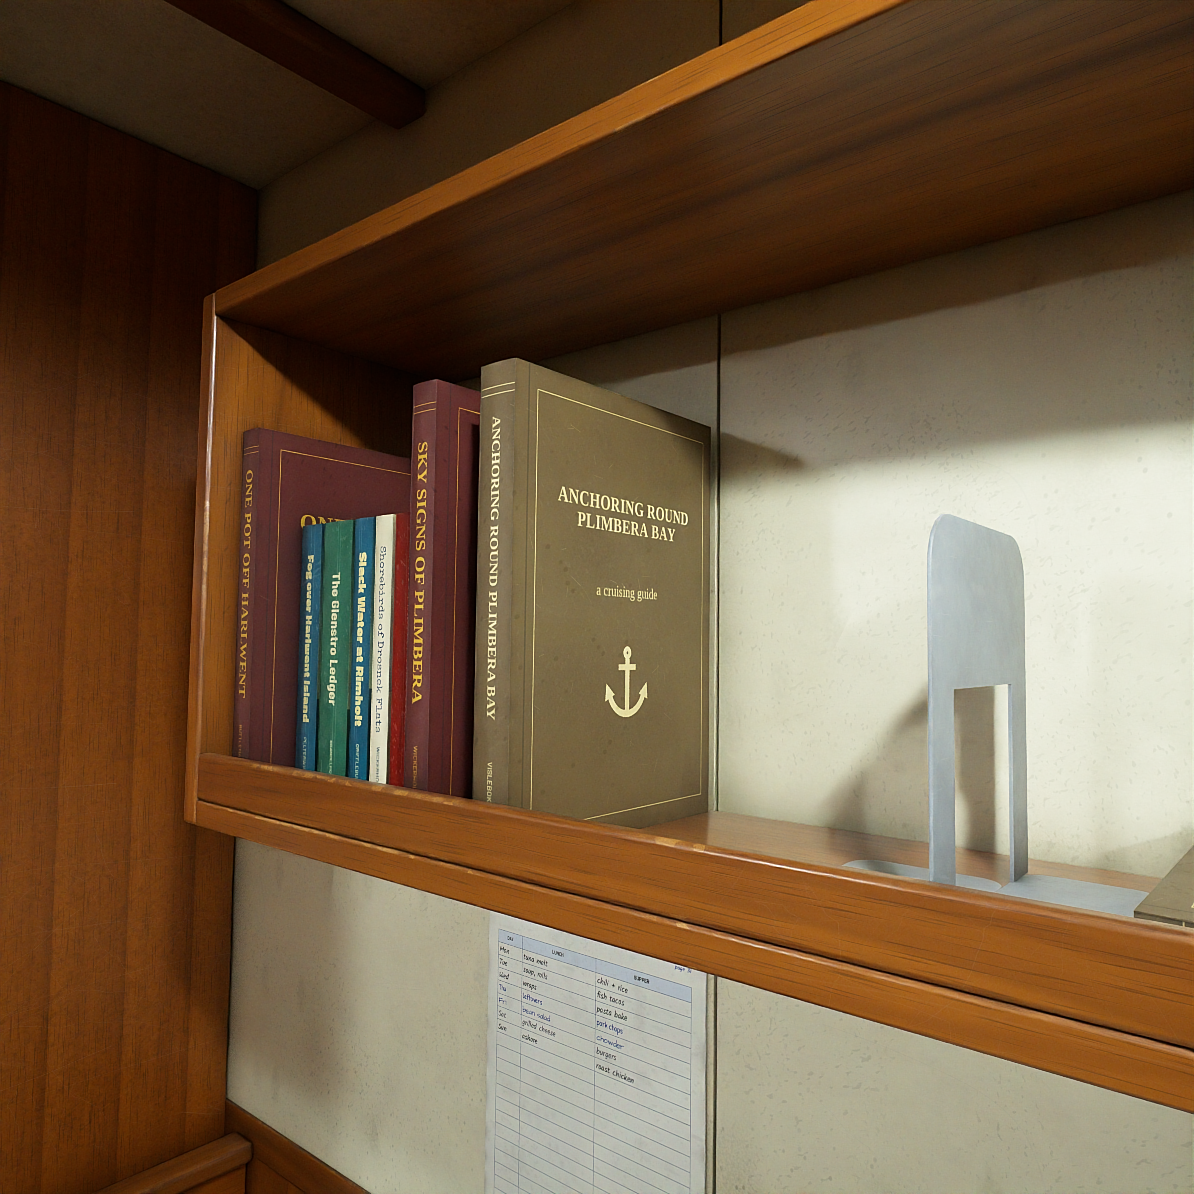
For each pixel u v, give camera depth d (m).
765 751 0.528
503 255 0.481
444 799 0.410
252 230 0.933
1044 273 0.443
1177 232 0.408
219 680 0.571
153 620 0.845
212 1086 0.877
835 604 0.505
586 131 0.374
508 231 0.452
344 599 0.553
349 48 0.706
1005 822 0.442
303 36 0.676
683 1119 0.549
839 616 0.503
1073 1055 0.242
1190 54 0.311
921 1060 0.462
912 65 0.319
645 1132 0.566
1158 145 0.368
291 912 0.835
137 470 0.838
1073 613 0.427
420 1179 0.702
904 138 0.365
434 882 0.410
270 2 0.654
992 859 0.428
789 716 0.520
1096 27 0.299
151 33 0.702
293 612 0.584
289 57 0.695
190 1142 0.860
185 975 0.860
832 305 0.516
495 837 0.387
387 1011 0.739
